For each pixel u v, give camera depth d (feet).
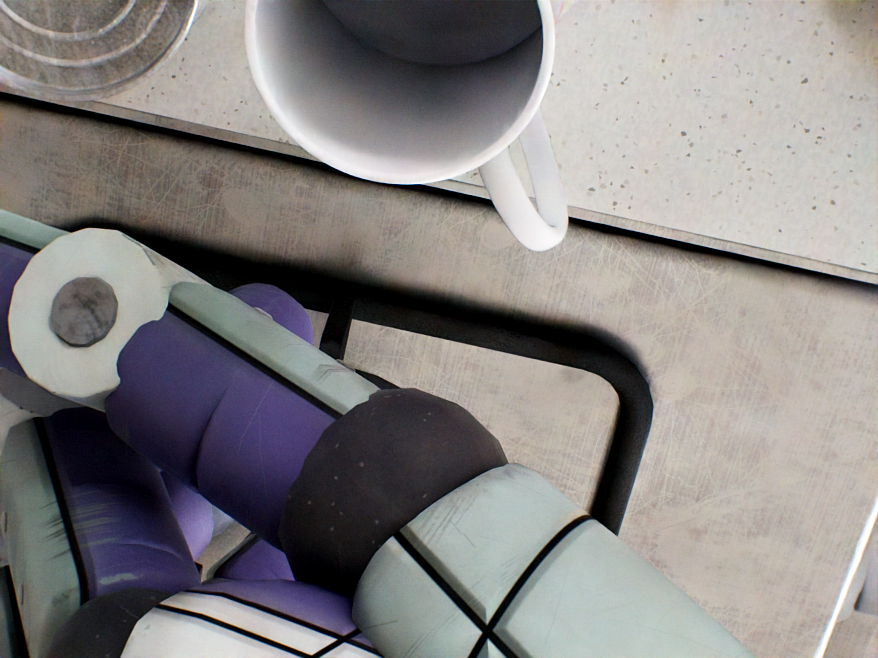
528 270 1.854
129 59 1.534
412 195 1.830
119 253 0.537
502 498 0.484
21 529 0.547
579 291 1.860
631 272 1.843
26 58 1.544
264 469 0.507
